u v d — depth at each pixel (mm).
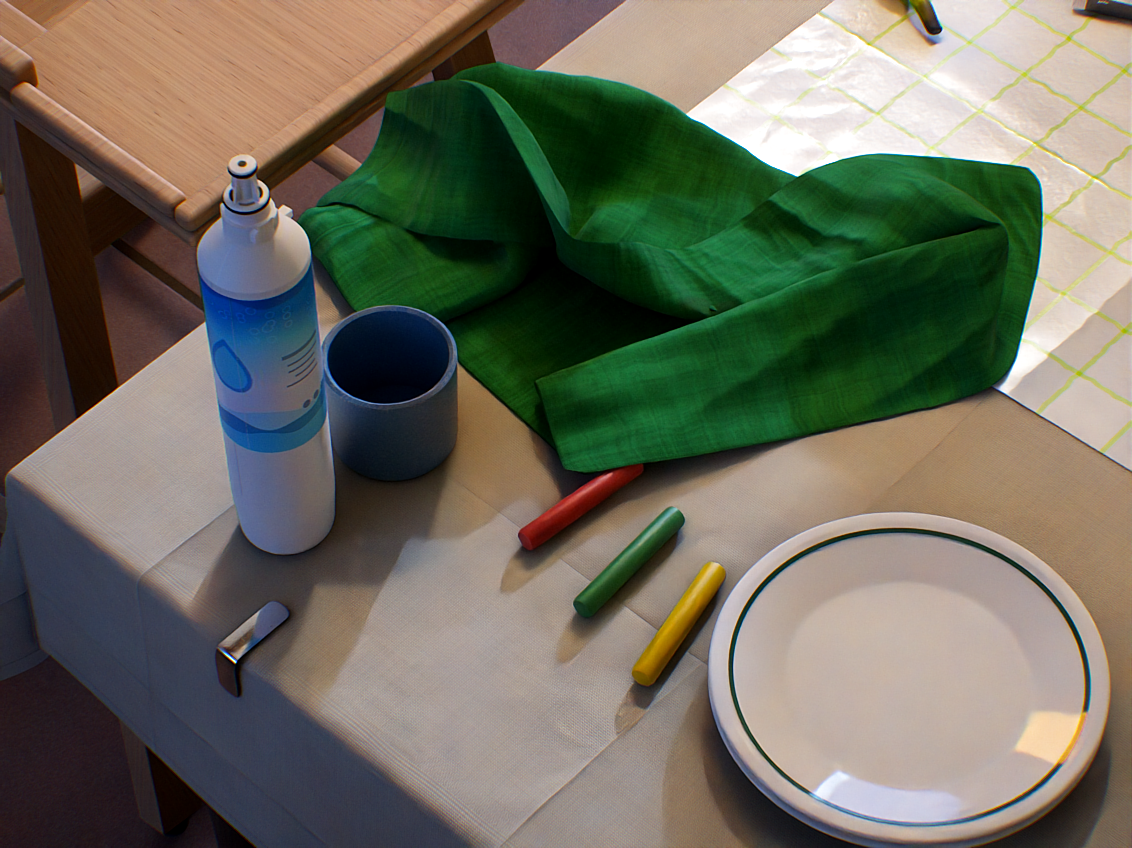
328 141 1806
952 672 1518
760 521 1597
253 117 1812
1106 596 1566
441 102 1719
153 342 2671
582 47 1827
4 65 1812
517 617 1558
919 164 1759
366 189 1745
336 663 1540
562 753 1505
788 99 1797
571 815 1482
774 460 1623
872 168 1724
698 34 1834
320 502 1557
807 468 1620
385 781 1500
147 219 2767
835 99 1797
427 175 1716
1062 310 1690
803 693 1510
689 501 1606
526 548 1584
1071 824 1478
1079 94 1799
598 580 1557
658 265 1671
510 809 1485
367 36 1857
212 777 1639
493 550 1586
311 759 1544
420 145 1741
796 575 1548
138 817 2360
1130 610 1560
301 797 1574
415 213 1709
